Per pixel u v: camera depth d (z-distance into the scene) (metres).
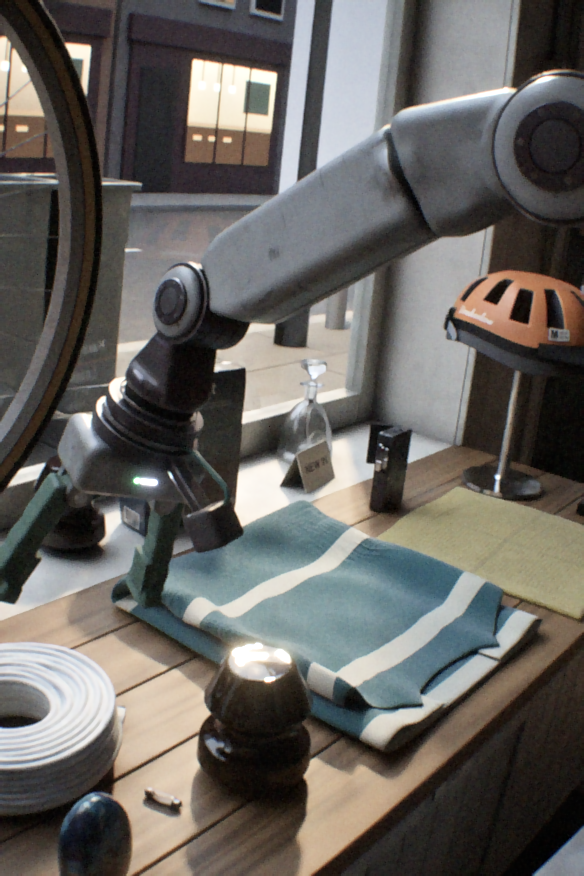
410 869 0.823
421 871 0.855
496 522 1.230
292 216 0.459
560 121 0.345
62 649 0.730
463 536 1.174
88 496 0.561
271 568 1.001
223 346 0.536
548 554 1.142
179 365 0.529
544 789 1.218
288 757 0.659
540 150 0.353
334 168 0.440
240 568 0.994
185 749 0.714
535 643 0.929
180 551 1.066
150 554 0.628
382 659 0.856
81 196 0.892
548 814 1.307
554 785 1.265
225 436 1.133
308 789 0.681
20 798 0.596
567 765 1.289
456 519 1.225
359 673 0.817
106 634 0.874
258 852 0.609
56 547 1.006
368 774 0.705
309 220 0.451
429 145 0.398
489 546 1.150
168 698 0.780
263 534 1.050
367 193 0.426
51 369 0.929
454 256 1.480
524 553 1.139
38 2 0.769
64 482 0.558
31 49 0.787
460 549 1.134
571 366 1.197
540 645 0.925
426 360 1.558
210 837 0.619
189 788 0.668
